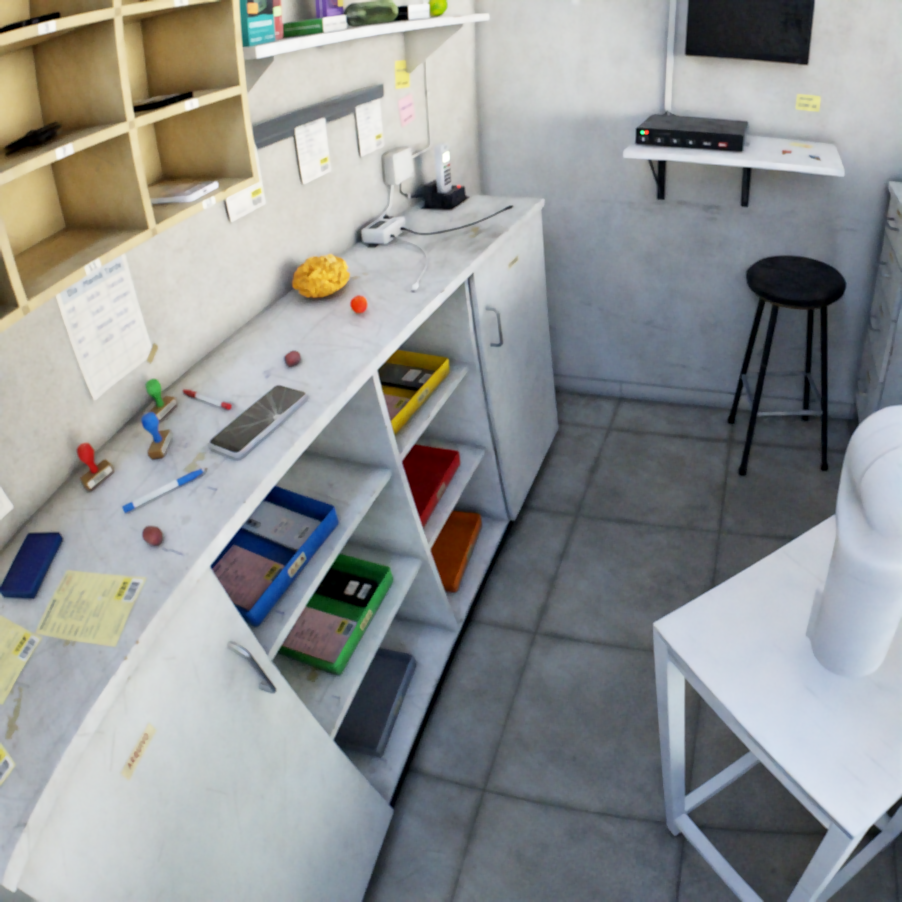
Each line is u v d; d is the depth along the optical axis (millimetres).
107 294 661
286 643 963
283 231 1097
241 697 598
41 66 448
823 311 1960
